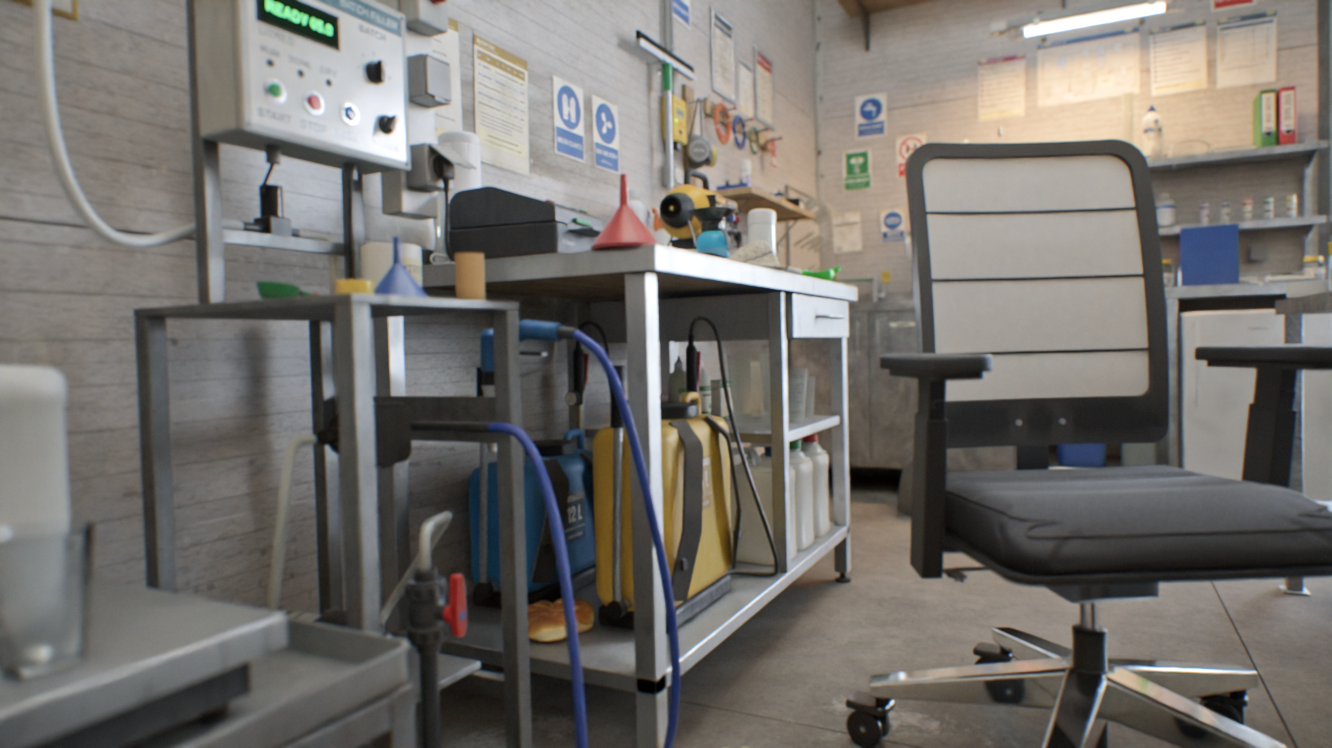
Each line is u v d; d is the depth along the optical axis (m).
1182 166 3.607
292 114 1.150
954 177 1.533
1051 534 1.091
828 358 3.884
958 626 2.052
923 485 1.278
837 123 4.378
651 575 1.351
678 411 1.688
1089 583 1.068
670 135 2.745
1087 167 1.543
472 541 1.741
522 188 2.116
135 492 1.248
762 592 1.812
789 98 4.053
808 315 2.060
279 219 1.278
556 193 2.252
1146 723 1.252
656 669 1.356
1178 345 3.333
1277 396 1.270
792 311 1.958
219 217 1.159
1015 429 1.495
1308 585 2.308
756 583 1.882
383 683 0.870
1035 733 1.488
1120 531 1.094
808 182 4.321
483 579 1.675
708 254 2.226
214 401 1.362
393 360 1.609
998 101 4.007
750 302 2.002
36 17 0.943
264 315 1.235
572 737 1.519
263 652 0.828
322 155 1.243
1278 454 1.278
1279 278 3.132
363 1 1.266
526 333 1.320
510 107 2.071
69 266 1.169
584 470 1.867
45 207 1.143
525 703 1.286
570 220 1.508
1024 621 2.076
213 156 1.152
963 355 1.144
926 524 1.282
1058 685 1.336
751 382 2.005
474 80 1.953
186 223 1.323
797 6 4.181
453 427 1.288
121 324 1.232
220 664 0.786
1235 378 3.121
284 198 1.485
